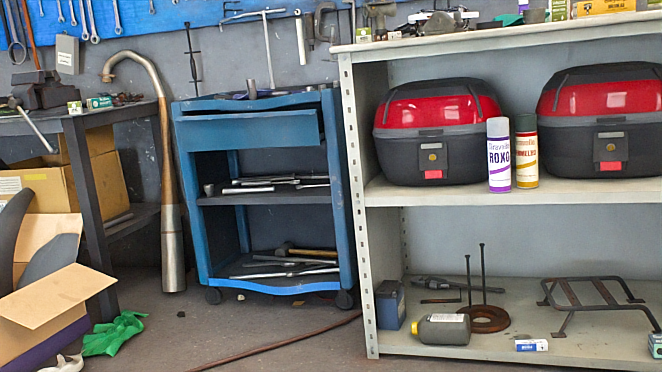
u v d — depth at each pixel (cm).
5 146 302.7
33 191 235.7
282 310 227.4
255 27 246.6
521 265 222.5
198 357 198.0
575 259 215.9
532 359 169.9
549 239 217.0
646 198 150.4
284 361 189.4
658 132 154.6
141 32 257.0
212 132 211.7
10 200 229.6
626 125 156.0
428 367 177.3
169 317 232.1
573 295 182.3
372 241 193.9
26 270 223.0
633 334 174.7
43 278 206.9
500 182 160.2
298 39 234.2
